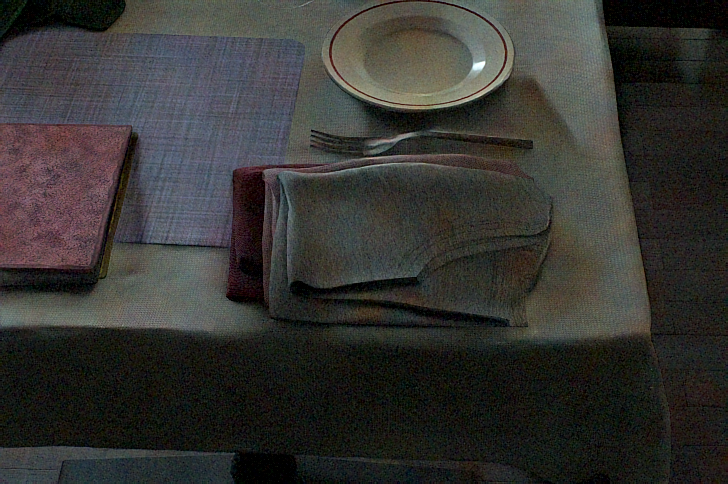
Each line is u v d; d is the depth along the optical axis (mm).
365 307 1056
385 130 1237
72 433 1151
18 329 1052
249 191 1142
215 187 1180
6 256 1107
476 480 1860
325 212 1113
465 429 1127
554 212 1155
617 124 1227
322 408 1114
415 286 1069
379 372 1076
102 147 1204
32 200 1154
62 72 1302
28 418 1138
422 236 1097
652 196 2277
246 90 1279
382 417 1118
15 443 1162
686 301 2101
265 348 1054
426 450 1145
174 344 1056
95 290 1092
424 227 1103
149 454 1897
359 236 1093
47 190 1163
